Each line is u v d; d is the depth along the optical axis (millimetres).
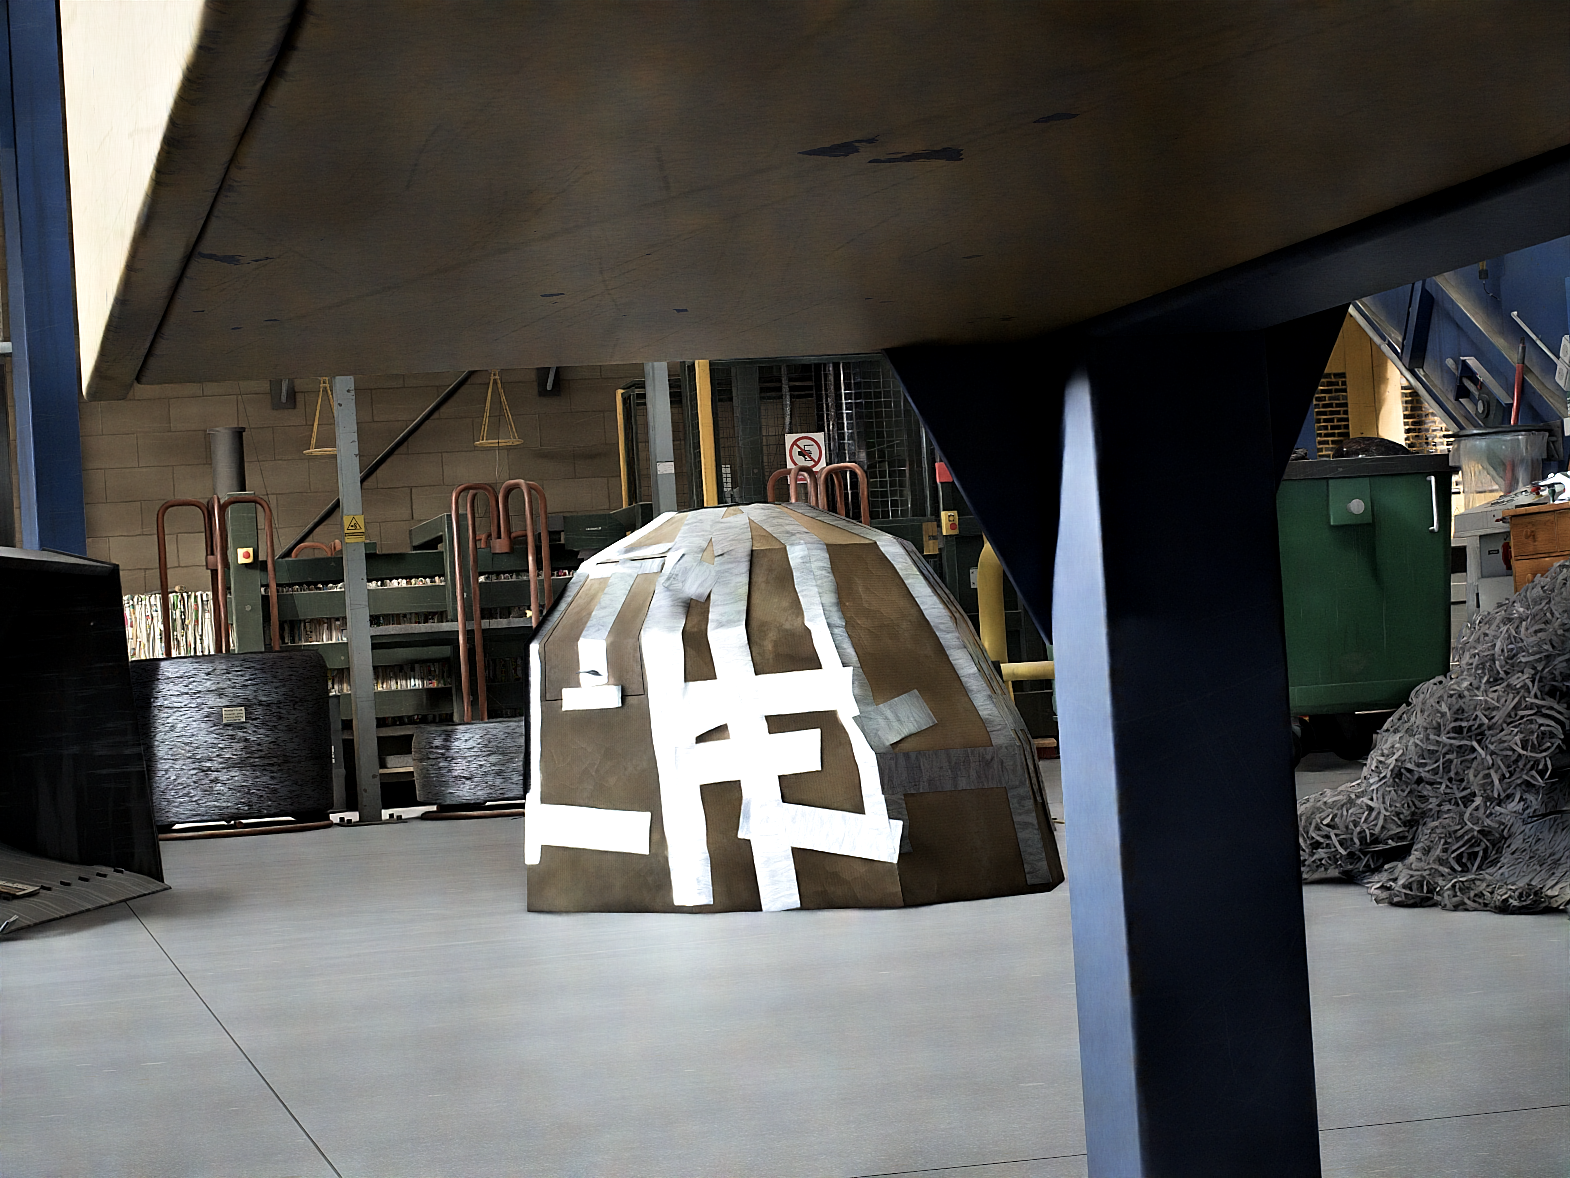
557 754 8601
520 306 940
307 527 20682
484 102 609
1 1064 5653
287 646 17515
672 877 8253
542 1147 4215
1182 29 582
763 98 625
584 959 7047
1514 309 14385
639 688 8387
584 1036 5510
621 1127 4356
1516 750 7037
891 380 18887
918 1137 4087
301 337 982
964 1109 4314
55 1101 5058
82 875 10496
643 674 8380
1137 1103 1086
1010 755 8179
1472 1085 4218
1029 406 1147
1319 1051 4669
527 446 21040
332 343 1005
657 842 8304
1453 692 7160
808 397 19953
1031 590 1145
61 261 15051
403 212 742
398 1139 4378
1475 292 14746
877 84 617
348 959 7457
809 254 865
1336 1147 3784
